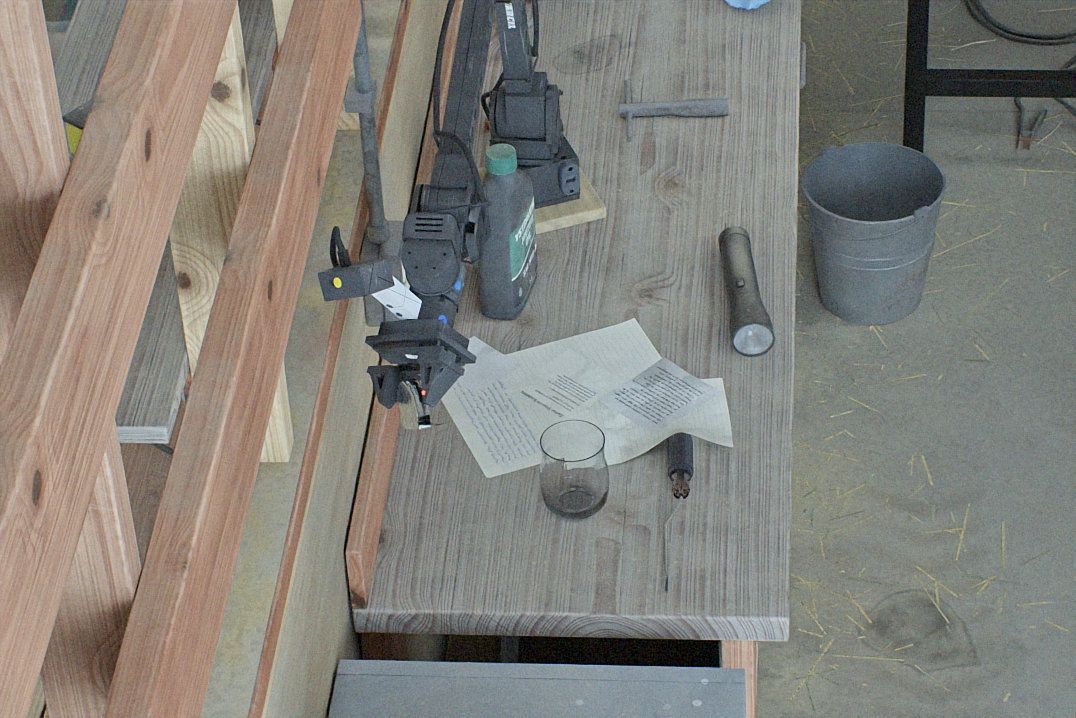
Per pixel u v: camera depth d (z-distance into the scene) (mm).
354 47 3272
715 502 3572
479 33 3491
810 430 5058
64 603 2413
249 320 2684
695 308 3869
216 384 2611
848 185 5314
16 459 1922
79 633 2433
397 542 3544
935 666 4605
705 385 3744
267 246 2770
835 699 4560
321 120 3059
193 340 3022
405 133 3894
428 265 3248
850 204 5336
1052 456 4976
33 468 1941
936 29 6012
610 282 3921
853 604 4721
